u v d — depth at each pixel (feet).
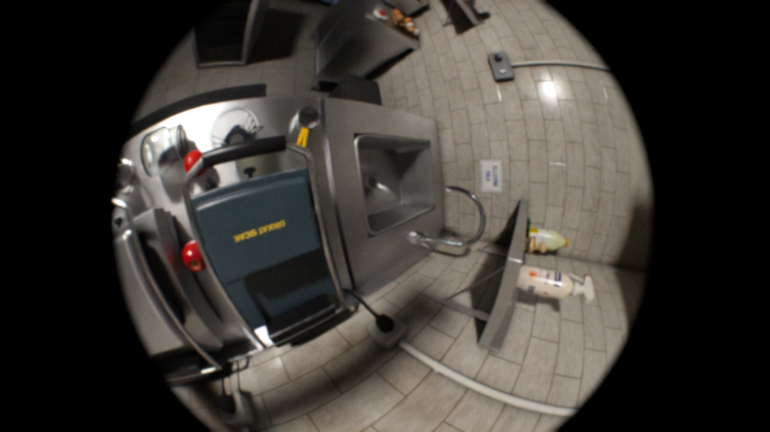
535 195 1.846
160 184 0.436
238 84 2.122
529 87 1.291
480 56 1.573
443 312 1.449
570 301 0.886
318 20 2.653
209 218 0.492
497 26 0.987
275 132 1.116
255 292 0.896
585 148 0.970
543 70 0.954
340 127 1.536
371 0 1.175
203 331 0.541
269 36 1.989
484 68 1.653
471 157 2.505
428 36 1.949
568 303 0.883
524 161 1.840
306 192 0.843
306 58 3.082
